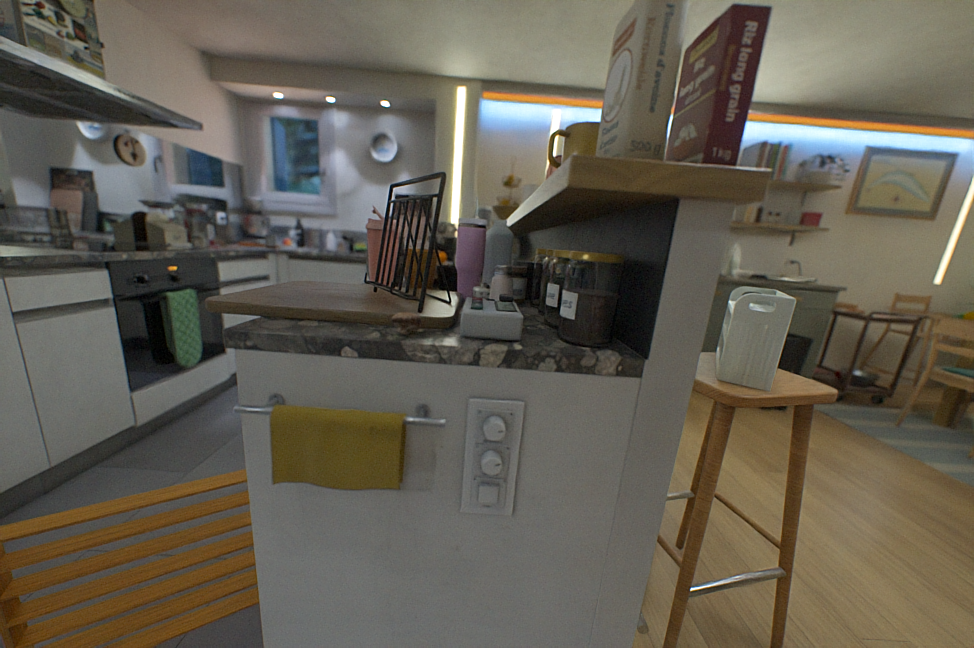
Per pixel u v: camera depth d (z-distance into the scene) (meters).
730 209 0.467
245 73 2.608
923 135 2.928
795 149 2.960
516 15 1.855
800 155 2.971
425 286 0.616
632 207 0.586
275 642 0.657
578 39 2.024
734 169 0.436
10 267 1.171
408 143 2.970
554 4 1.750
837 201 3.056
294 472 0.520
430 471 0.567
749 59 0.428
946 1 1.545
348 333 0.538
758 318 0.754
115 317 1.479
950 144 2.943
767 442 2.108
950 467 1.975
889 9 1.616
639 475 0.564
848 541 1.382
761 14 0.417
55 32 1.457
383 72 2.601
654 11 0.422
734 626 1.026
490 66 2.406
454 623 0.643
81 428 1.380
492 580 0.619
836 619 1.069
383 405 0.540
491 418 0.525
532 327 0.672
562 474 0.567
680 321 0.503
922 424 2.524
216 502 0.900
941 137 2.931
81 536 0.776
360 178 3.038
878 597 1.152
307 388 0.534
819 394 0.780
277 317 0.601
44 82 1.433
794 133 2.931
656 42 0.430
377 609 0.636
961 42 1.803
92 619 0.795
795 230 3.034
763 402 0.742
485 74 2.524
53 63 1.288
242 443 1.714
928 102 2.446
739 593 1.130
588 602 0.629
